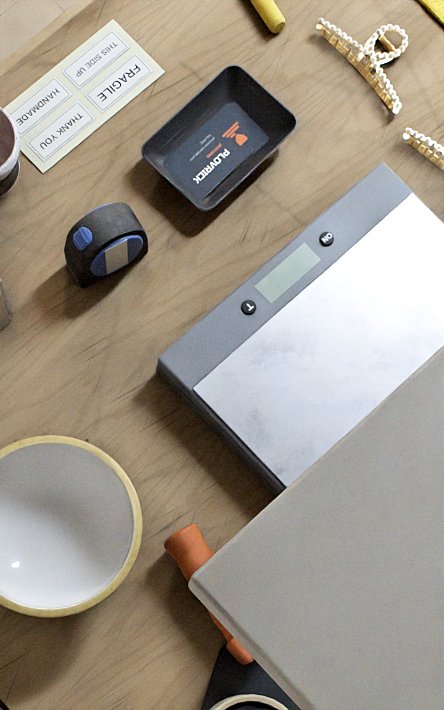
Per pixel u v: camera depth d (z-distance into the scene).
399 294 0.851
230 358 0.839
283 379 0.838
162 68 0.918
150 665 0.838
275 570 0.296
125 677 0.836
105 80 0.913
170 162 0.898
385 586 0.296
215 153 0.900
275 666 0.292
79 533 0.840
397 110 0.909
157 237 0.894
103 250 0.829
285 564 0.296
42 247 0.890
